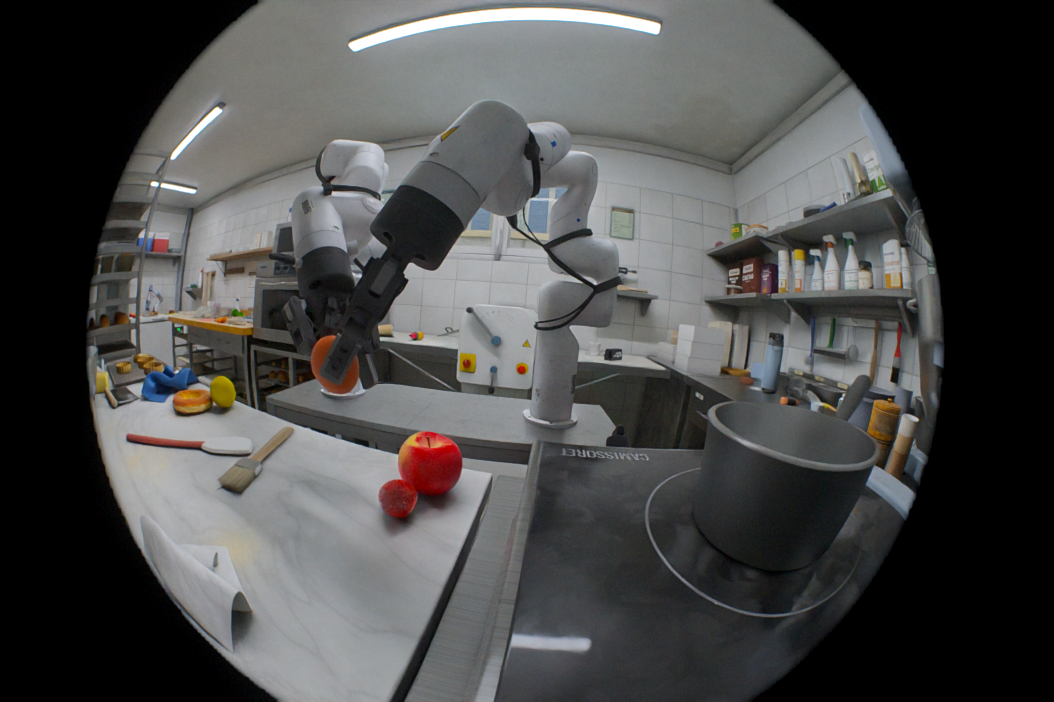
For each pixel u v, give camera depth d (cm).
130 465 11.8
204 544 13.1
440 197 23.7
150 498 11.5
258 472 28.4
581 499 19.8
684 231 198.2
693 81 108.4
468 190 24.9
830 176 78.0
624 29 84.5
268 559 16.5
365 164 48.8
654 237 201.8
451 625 16.1
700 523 15.2
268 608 11.3
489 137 24.4
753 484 11.5
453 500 33.9
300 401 62.4
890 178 11.9
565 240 64.5
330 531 23.7
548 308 66.1
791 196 118.5
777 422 19.6
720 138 155.4
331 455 38.9
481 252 223.9
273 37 56.3
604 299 65.5
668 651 6.8
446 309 224.8
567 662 7.1
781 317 133.7
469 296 221.8
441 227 24.6
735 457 13.1
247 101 105.0
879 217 43.7
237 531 17.7
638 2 62.3
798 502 9.2
